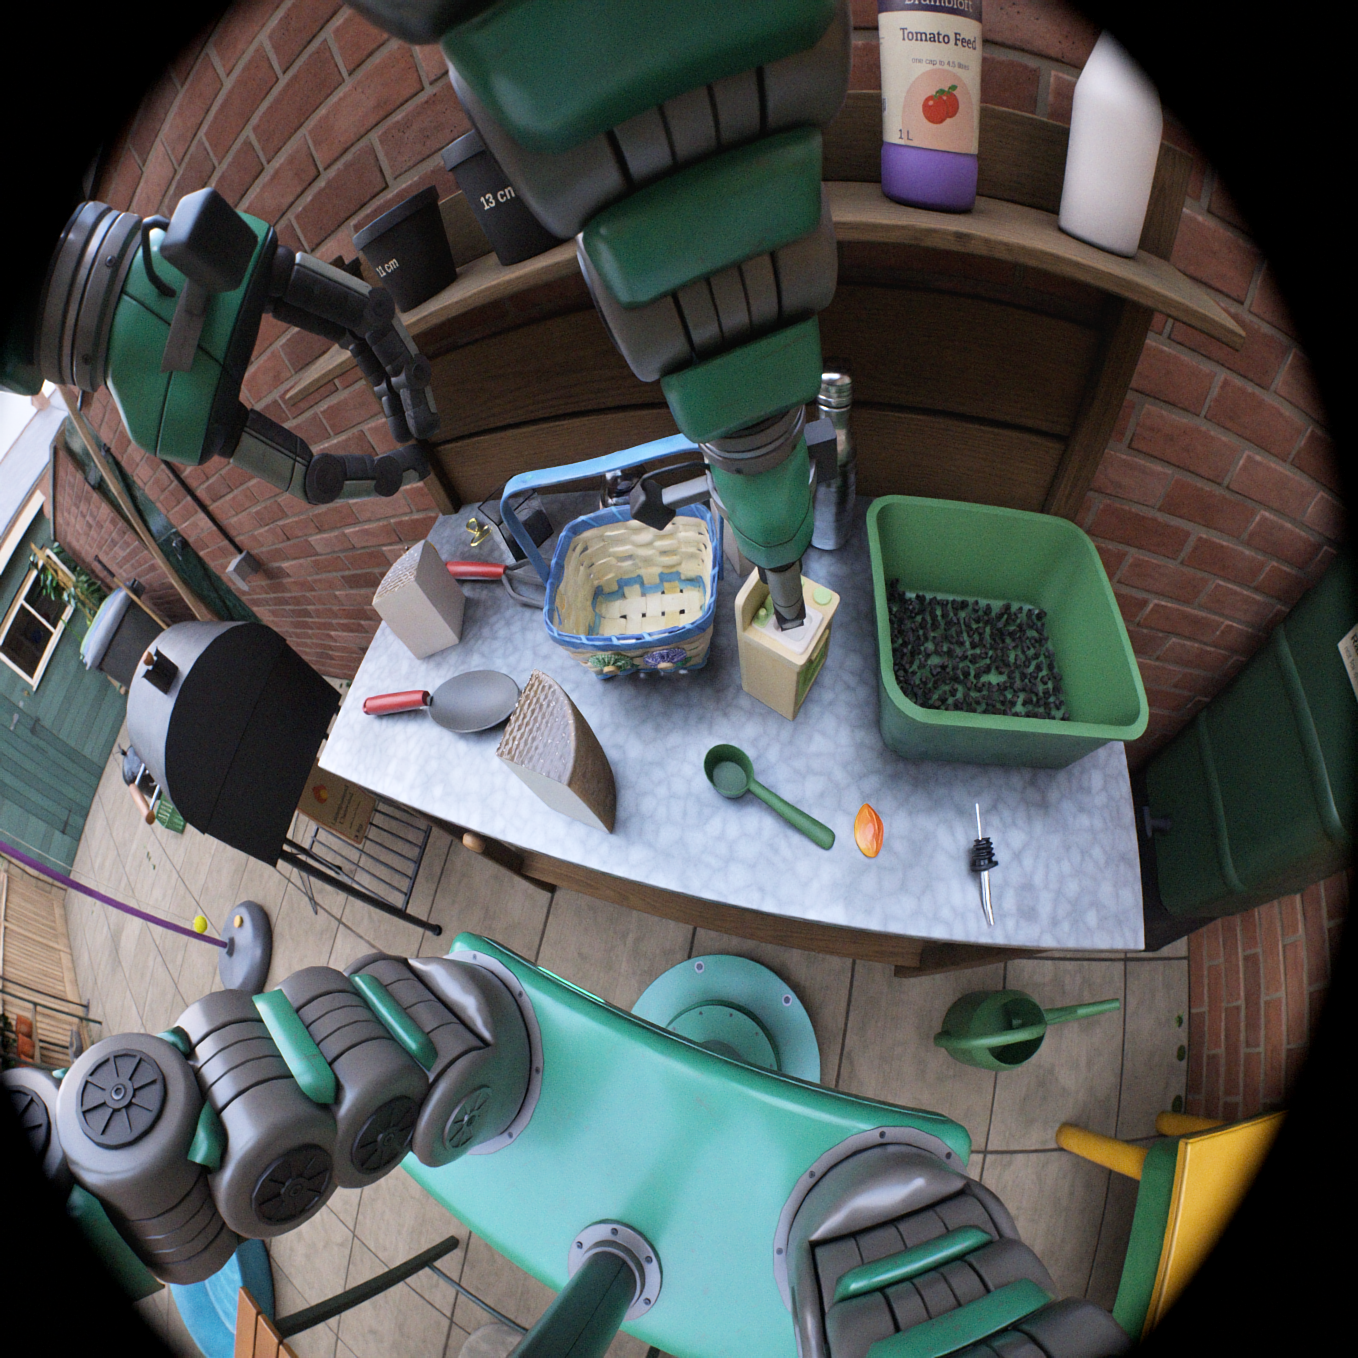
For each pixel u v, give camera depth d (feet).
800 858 1.332
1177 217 0.447
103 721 9.757
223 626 2.288
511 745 1.279
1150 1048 2.122
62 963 5.529
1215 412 0.832
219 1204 0.357
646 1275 0.851
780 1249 0.831
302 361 2.034
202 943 5.134
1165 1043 2.062
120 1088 0.318
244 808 2.397
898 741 1.289
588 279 0.425
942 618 1.545
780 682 1.410
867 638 1.599
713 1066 1.130
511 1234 0.970
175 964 5.084
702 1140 1.028
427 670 2.091
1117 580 1.704
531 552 1.425
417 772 1.833
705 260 0.346
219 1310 2.177
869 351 1.404
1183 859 1.752
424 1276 2.736
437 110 1.006
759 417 0.566
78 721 8.681
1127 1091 2.067
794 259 0.374
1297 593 0.941
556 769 1.212
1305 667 0.819
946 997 3.086
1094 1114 2.127
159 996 4.850
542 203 0.257
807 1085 1.093
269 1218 0.430
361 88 0.879
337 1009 0.812
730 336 0.470
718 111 0.212
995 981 2.997
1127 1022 2.336
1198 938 2.186
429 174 1.220
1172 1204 0.797
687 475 2.146
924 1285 0.418
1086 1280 1.418
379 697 1.964
